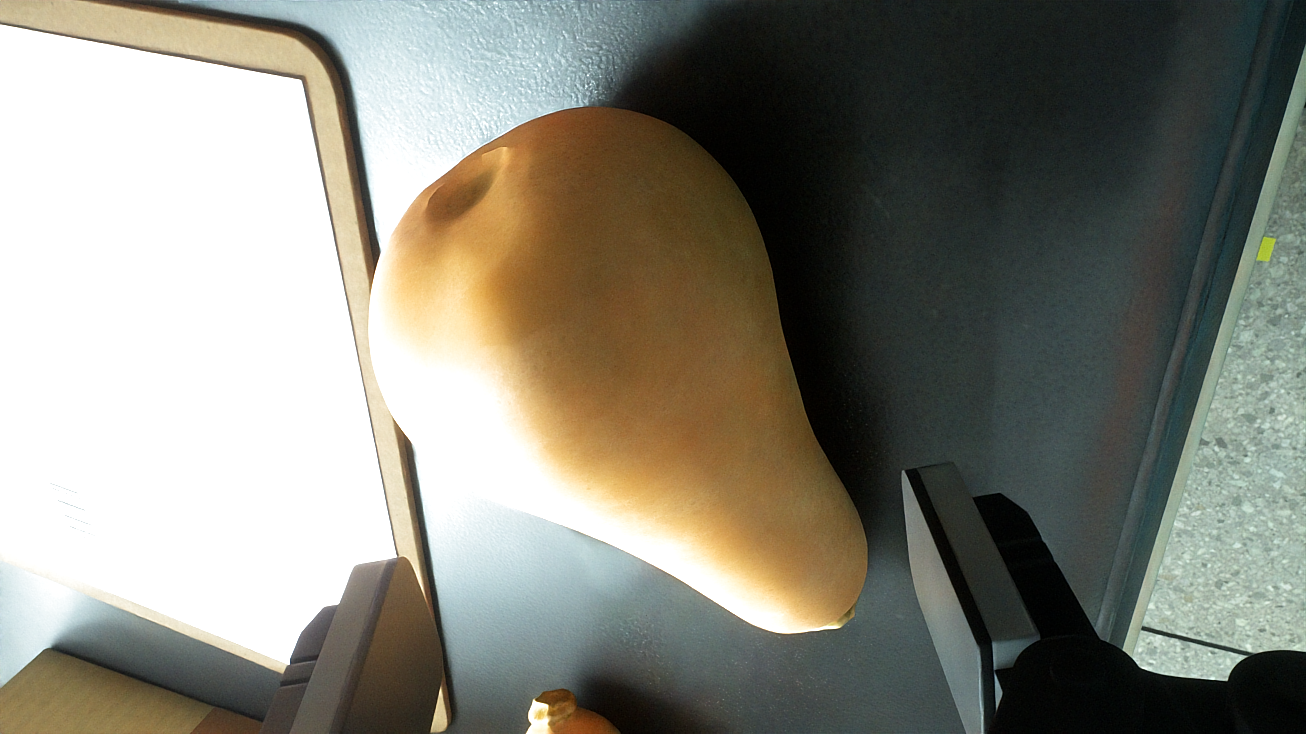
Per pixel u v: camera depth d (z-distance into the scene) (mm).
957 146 171
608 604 275
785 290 199
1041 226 173
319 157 224
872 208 183
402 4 198
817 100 176
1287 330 1027
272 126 223
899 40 165
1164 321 177
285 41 210
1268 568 1182
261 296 256
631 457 158
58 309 294
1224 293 180
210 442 301
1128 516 202
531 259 147
